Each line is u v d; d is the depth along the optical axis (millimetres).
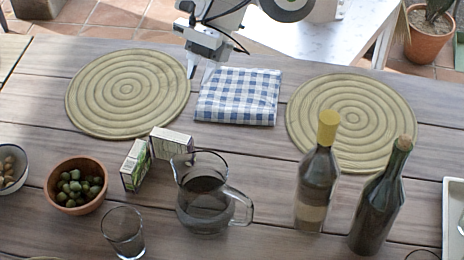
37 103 1168
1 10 2346
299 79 1226
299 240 979
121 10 2548
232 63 1253
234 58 1264
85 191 993
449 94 1216
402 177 1074
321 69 1249
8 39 1305
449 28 2235
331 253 965
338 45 1419
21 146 1093
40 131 1118
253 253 961
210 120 1138
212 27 937
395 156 754
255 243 974
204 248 965
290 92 1201
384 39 1686
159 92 1184
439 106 1191
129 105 1159
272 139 1119
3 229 971
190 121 1143
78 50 1276
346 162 1081
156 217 1000
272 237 982
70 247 955
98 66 1233
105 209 1007
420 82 1235
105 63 1239
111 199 1022
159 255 953
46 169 1059
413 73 2327
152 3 2583
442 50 2433
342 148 1102
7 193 991
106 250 955
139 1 2593
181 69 1229
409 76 1246
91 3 2587
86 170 1030
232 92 1190
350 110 1165
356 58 1424
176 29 908
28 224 980
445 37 2179
